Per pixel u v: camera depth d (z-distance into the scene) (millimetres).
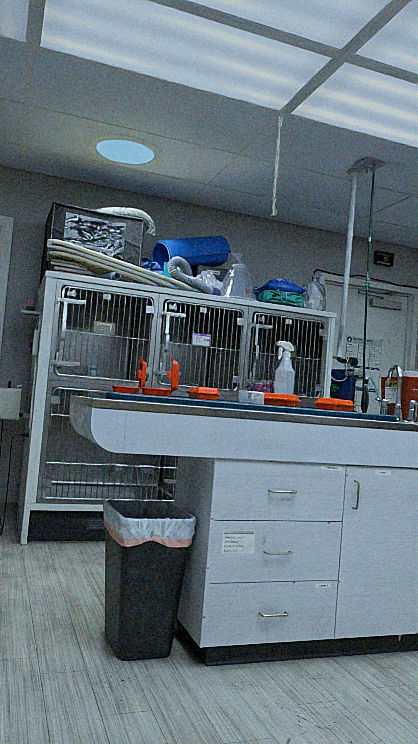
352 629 2258
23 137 3814
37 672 1957
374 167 3752
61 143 3873
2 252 4310
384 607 2309
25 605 2551
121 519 2074
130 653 2092
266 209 4834
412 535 2358
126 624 2086
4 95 3297
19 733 1603
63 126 3622
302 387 4202
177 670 2054
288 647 2227
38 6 2496
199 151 3822
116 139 3711
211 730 1695
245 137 3567
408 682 2108
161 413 2008
